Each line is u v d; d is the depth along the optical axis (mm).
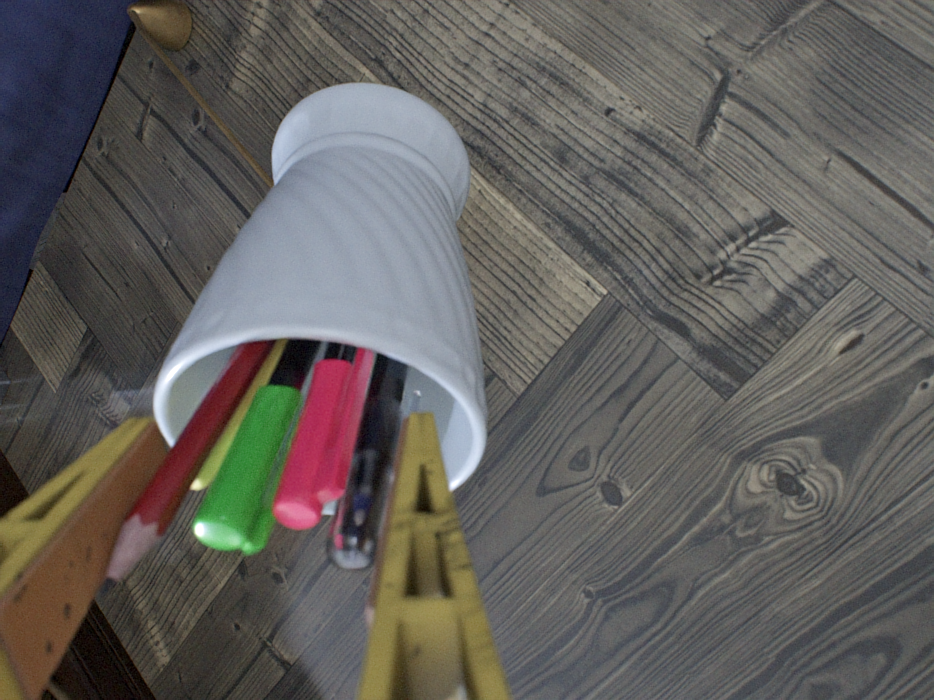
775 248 303
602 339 345
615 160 334
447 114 377
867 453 293
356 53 402
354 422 128
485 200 370
